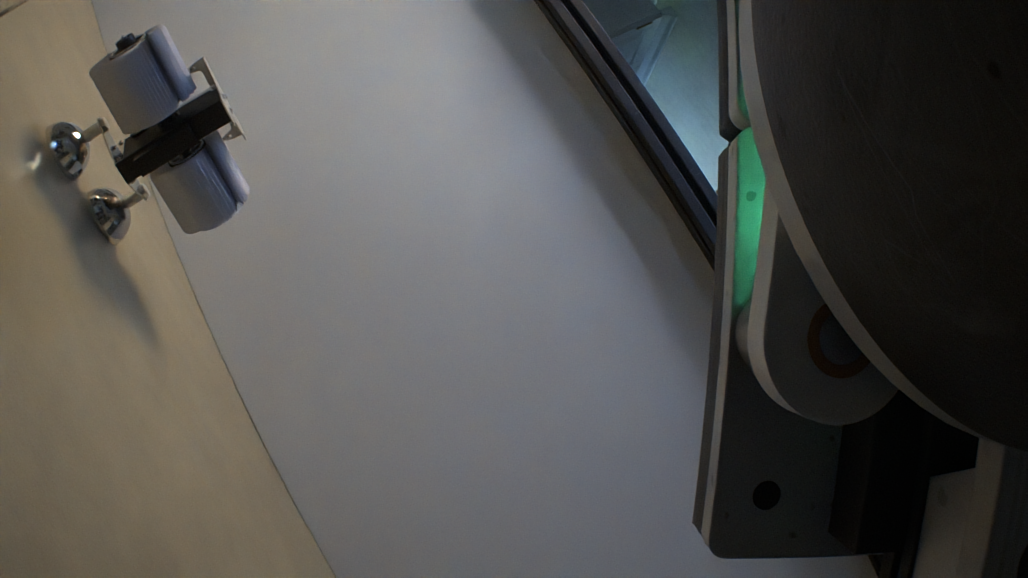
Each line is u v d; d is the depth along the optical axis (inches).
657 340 33.03
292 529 28.33
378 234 33.74
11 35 20.74
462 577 30.48
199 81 35.32
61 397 14.94
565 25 34.81
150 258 28.28
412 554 30.65
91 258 21.28
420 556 30.64
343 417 31.88
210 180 24.04
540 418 32.13
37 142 20.20
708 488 2.82
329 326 32.75
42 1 26.06
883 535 2.33
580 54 35.45
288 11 36.33
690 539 31.07
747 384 2.71
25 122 19.67
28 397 13.32
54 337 16.04
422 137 34.85
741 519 2.69
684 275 33.73
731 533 2.69
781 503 2.67
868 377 1.99
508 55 35.98
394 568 30.48
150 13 36.28
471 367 32.54
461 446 31.77
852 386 2.00
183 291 31.16
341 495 31.12
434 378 32.38
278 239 33.56
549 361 32.69
